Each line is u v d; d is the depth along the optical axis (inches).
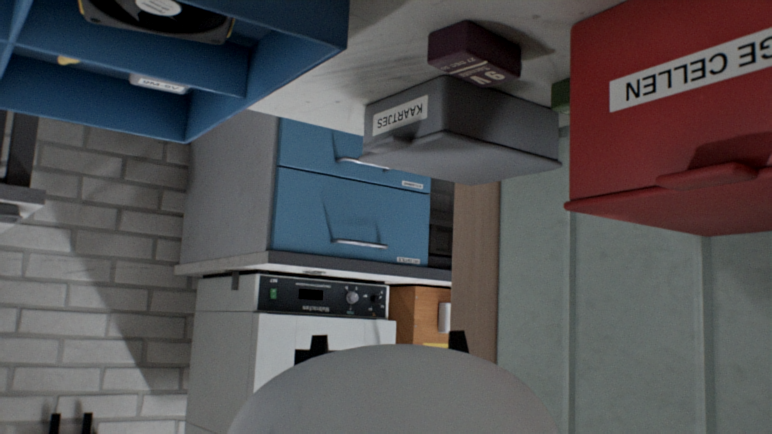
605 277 18.07
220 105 15.49
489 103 16.47
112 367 77.76
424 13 12.91
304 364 5.94
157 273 81.62
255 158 67.42
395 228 70.82
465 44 12.96
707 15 10.65
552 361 19.14
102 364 77.21
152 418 79.72
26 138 51.75
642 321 17.02
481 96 16.34
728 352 15.22
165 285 82.03
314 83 16.87
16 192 49.19
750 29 10.03
